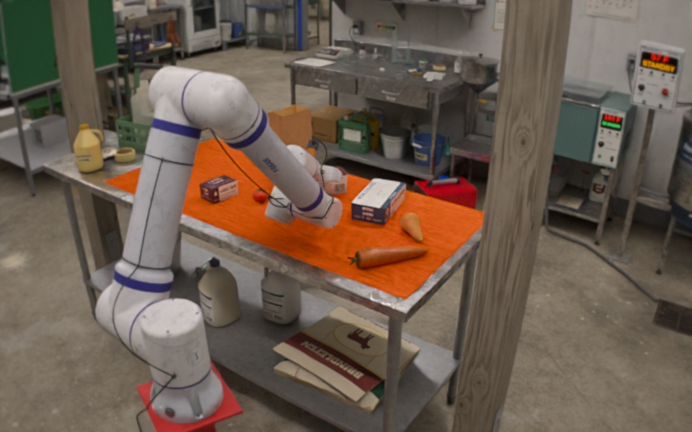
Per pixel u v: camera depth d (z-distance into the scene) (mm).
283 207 1845
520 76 1420
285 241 1907
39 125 4585
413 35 4538
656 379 2576
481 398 1916
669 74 2936
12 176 4691
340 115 4778
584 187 4231
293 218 1895
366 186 2311
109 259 3107
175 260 2841
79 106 2680
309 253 1841
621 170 3889
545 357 2751
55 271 3347
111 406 2389
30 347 2699
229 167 2472
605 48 3737
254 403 2462
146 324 1343
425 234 1965
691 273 3437
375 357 2256
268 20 9603
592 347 2811
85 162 2394
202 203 2153
